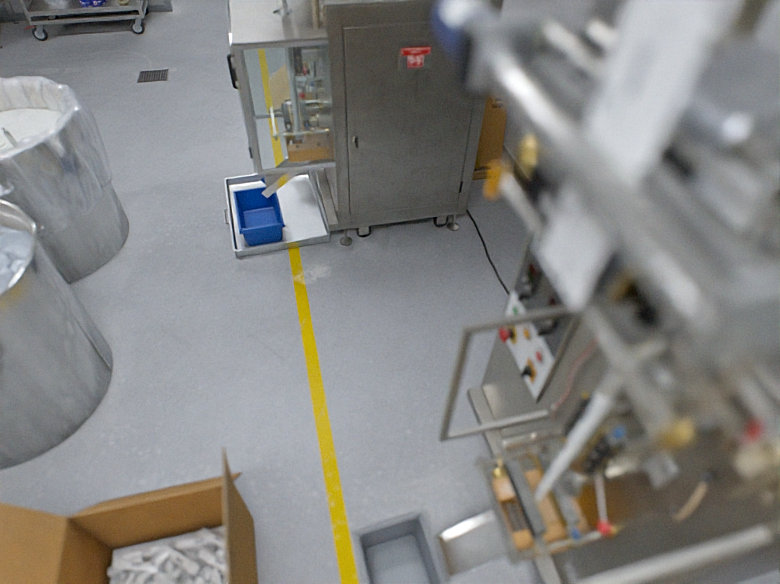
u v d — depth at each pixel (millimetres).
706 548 624
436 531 1503
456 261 2290
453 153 2070
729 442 558
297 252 2292
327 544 1468
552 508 1118
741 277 299
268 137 2936
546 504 1124
